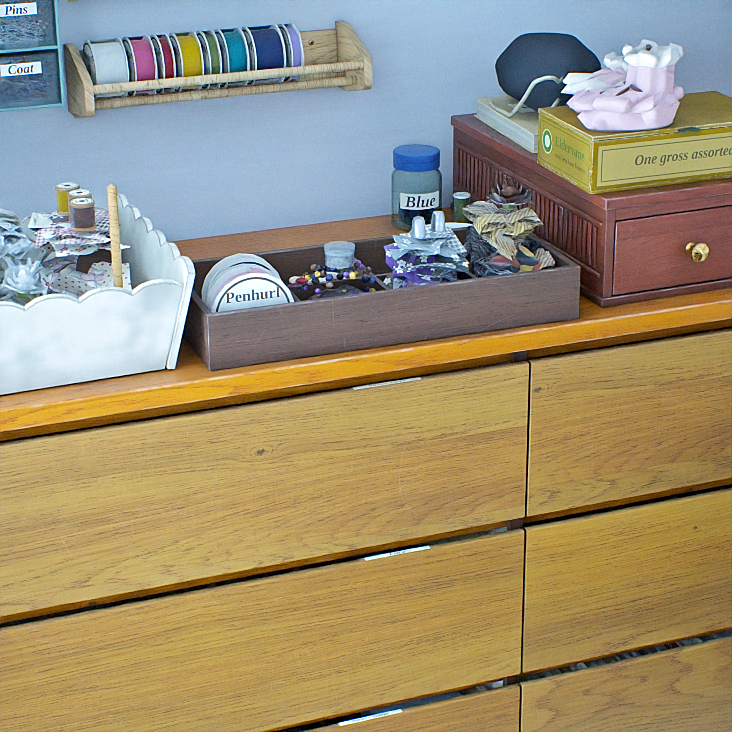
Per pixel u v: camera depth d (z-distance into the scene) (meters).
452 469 2.167
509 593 2.266
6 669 2.040
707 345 2.242
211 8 2.389
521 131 2.376
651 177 2.189
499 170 2.420
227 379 2.009
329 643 2.191
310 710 2.216
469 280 2.096
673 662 2.408
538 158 2.293
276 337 2.033
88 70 2.308
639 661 2.385
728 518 2.354
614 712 2.401
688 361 2.240
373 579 2.182
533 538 2.249
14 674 2.046
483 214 2.162
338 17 2.459
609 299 2.201
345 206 2.564
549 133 2.252
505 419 2.170
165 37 2.320
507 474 2.200
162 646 2.105
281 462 2.077
